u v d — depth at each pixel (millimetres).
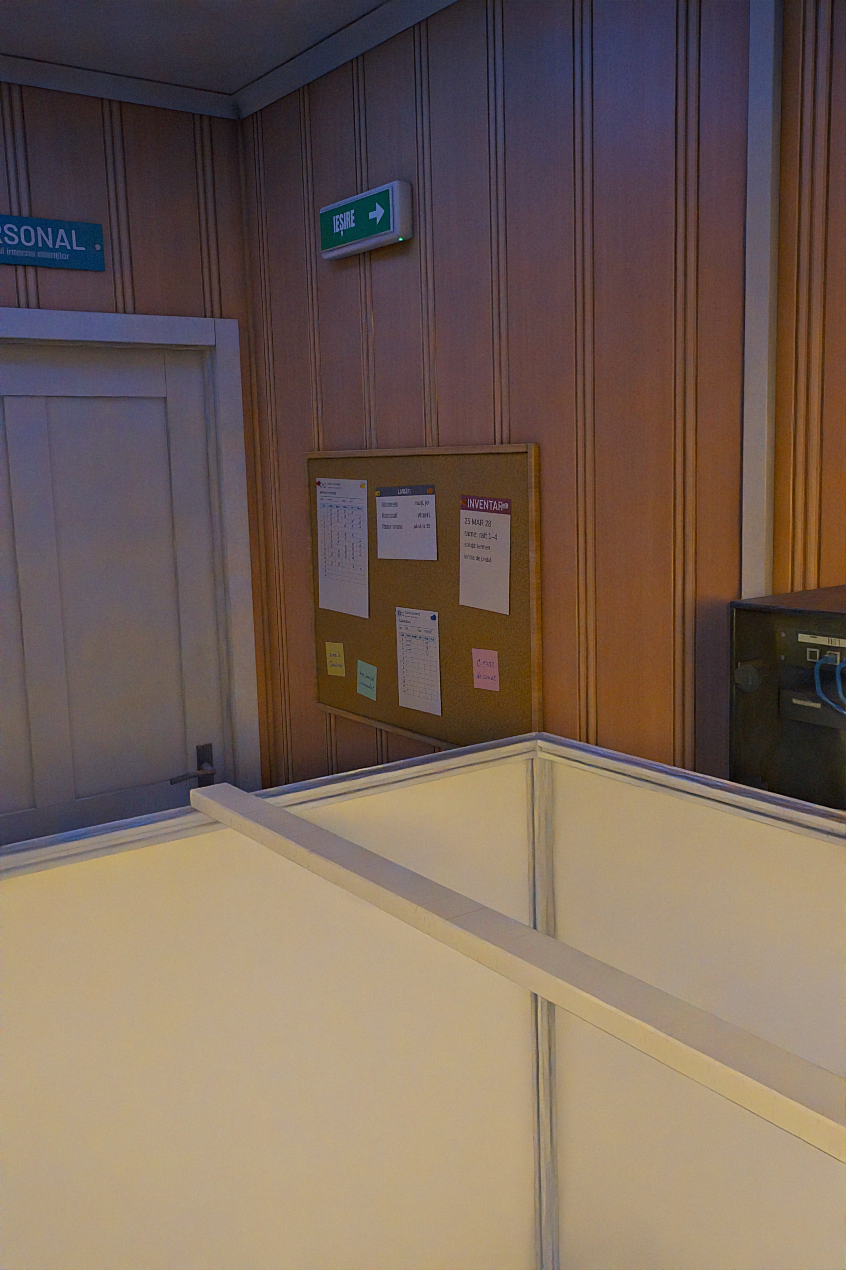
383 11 2204
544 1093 1278
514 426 2069
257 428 2848
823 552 1578
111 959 988
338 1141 1146
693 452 1744
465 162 2103
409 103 2219
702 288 1697
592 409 1908
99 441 2707
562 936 1253
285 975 1091
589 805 1196
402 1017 1178
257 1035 1080
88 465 2697
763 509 1626
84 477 2694
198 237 2724
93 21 2237
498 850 1231
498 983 1250
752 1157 1067
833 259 1520
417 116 2204
